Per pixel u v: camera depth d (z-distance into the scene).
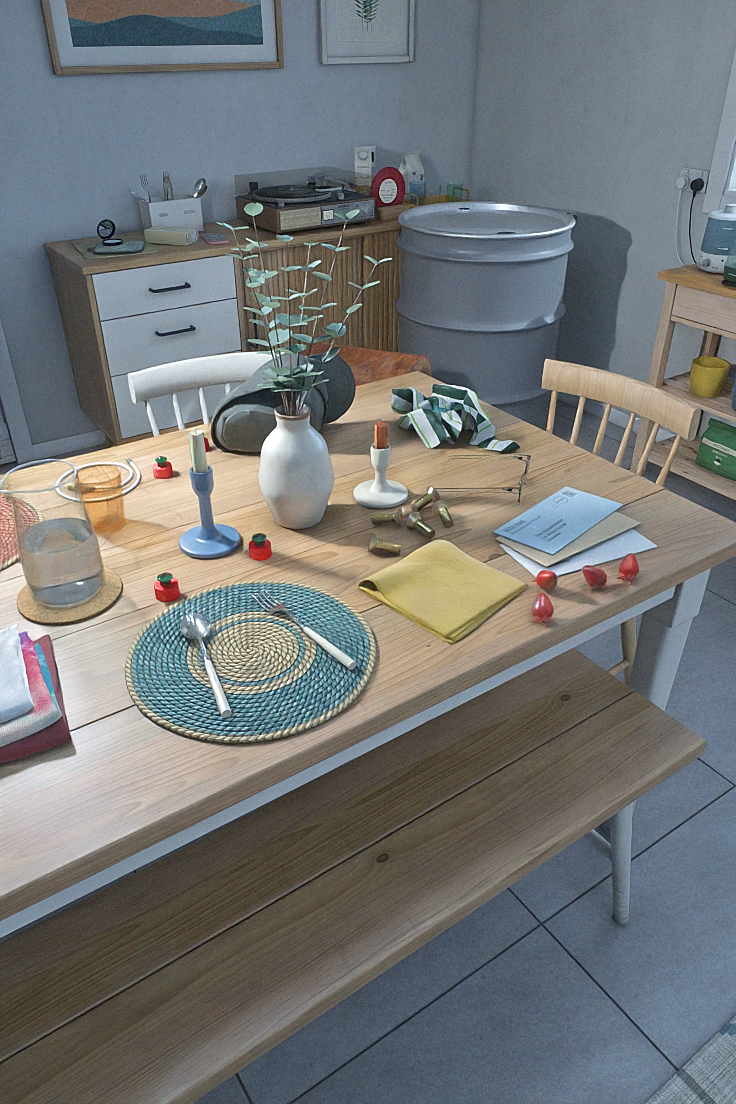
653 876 1.628
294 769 0.912
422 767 1.280
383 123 3.423
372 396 1.788
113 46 2.732
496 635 1.079
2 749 0.890
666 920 1.547
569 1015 1.398
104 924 1.056
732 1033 1.368
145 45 2.784
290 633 1.074
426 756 1.299
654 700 1.476
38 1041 0.935
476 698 1.412
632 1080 1.311
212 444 1.583
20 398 3.095
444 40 3.408
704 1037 1.367
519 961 1.480
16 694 0.928
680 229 2.975
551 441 1.588
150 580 1.190
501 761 1.290
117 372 2.809
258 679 0.999
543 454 1.540
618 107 3.031
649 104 2.924
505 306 2.790
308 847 1.155
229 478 1.462
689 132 2.832
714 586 2.476
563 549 1.240
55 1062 0.915
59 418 3.215
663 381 2.932
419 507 1.350
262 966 1.008
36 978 0.996
